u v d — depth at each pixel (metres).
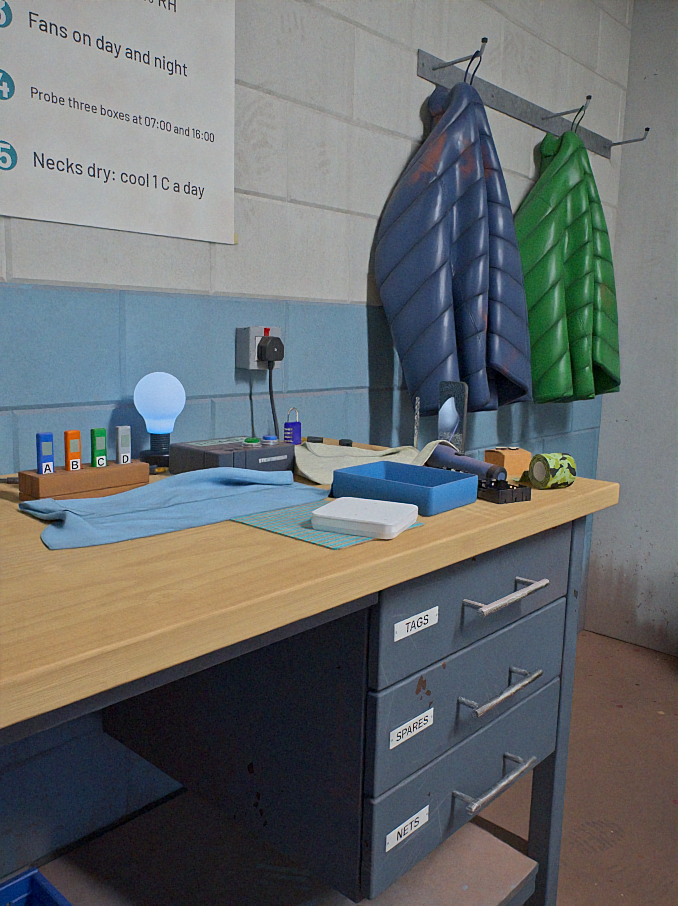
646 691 2.509
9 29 1.146
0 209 1.167
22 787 1.315
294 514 0.999
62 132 1.225
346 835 0.979
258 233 1.552
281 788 1.057
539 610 1.221
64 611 0.650
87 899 1.257
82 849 1.376
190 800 1.526
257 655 1.065
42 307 1.238
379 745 0.935
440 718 1.032
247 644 0.754
